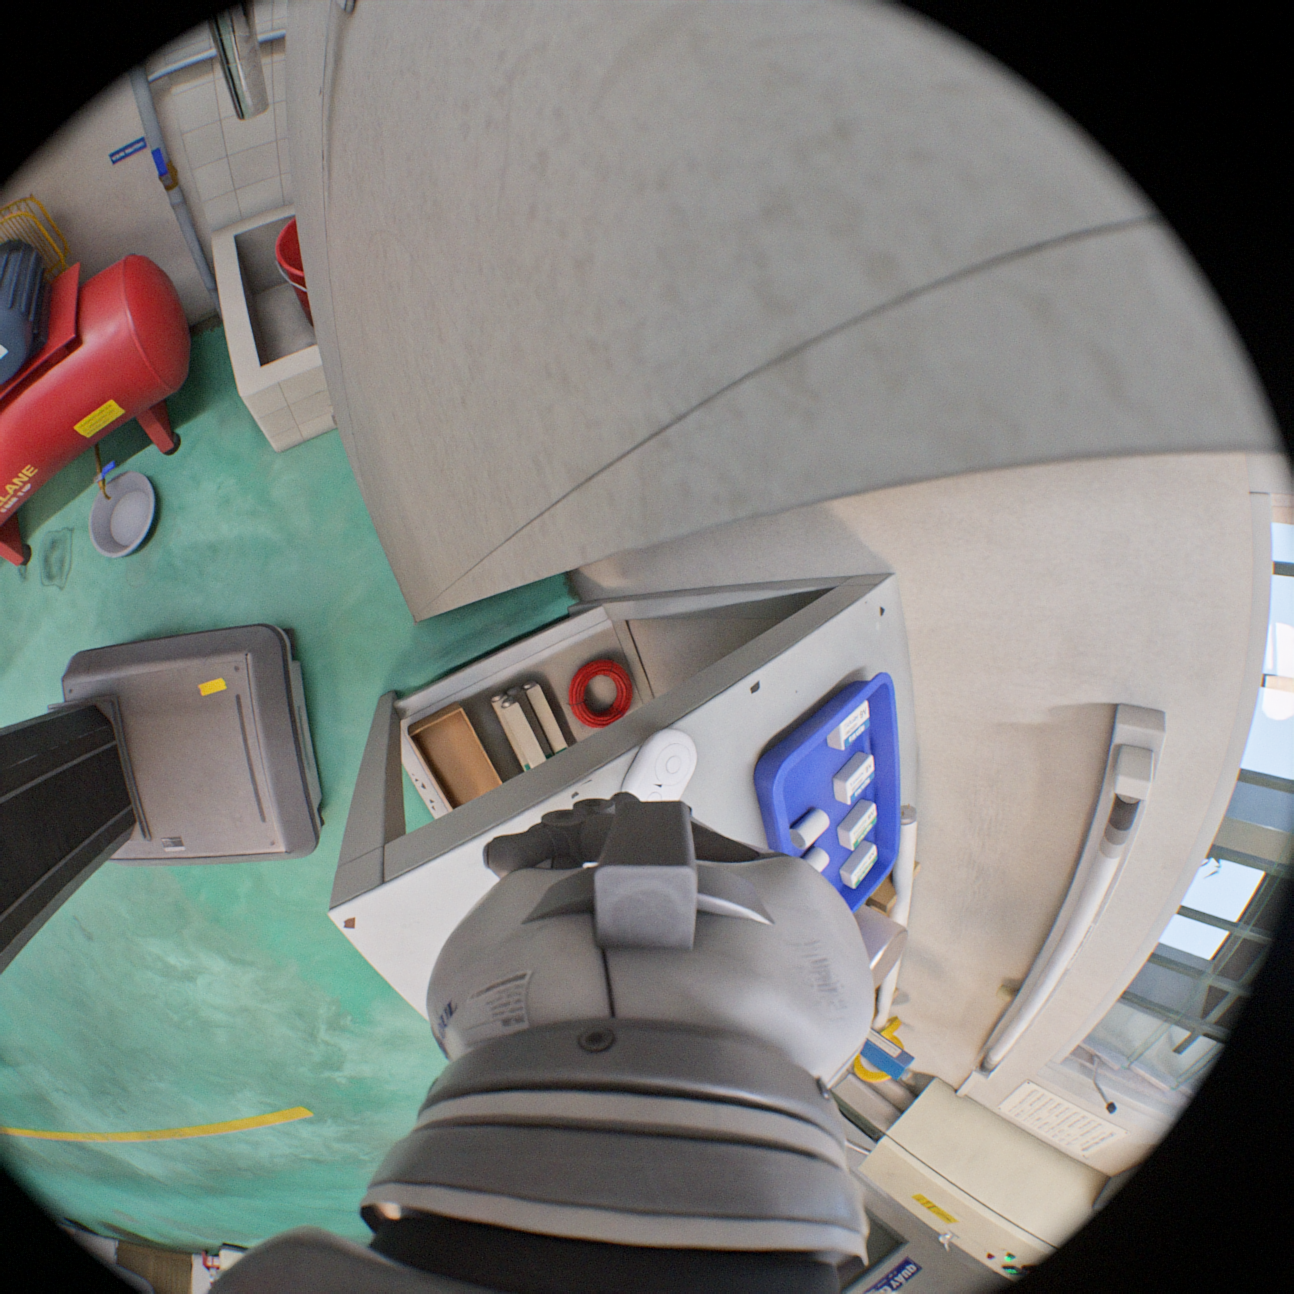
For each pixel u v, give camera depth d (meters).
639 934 0.057
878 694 0.327
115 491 0.626
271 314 0.686
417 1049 1.091
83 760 0.419
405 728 0.801
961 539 0.283
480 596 0.164
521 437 0.073
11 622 0.529
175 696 0.589
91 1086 0.522
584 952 0.057
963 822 0.375
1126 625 0.156
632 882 0.057
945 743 0.377
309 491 0.860
